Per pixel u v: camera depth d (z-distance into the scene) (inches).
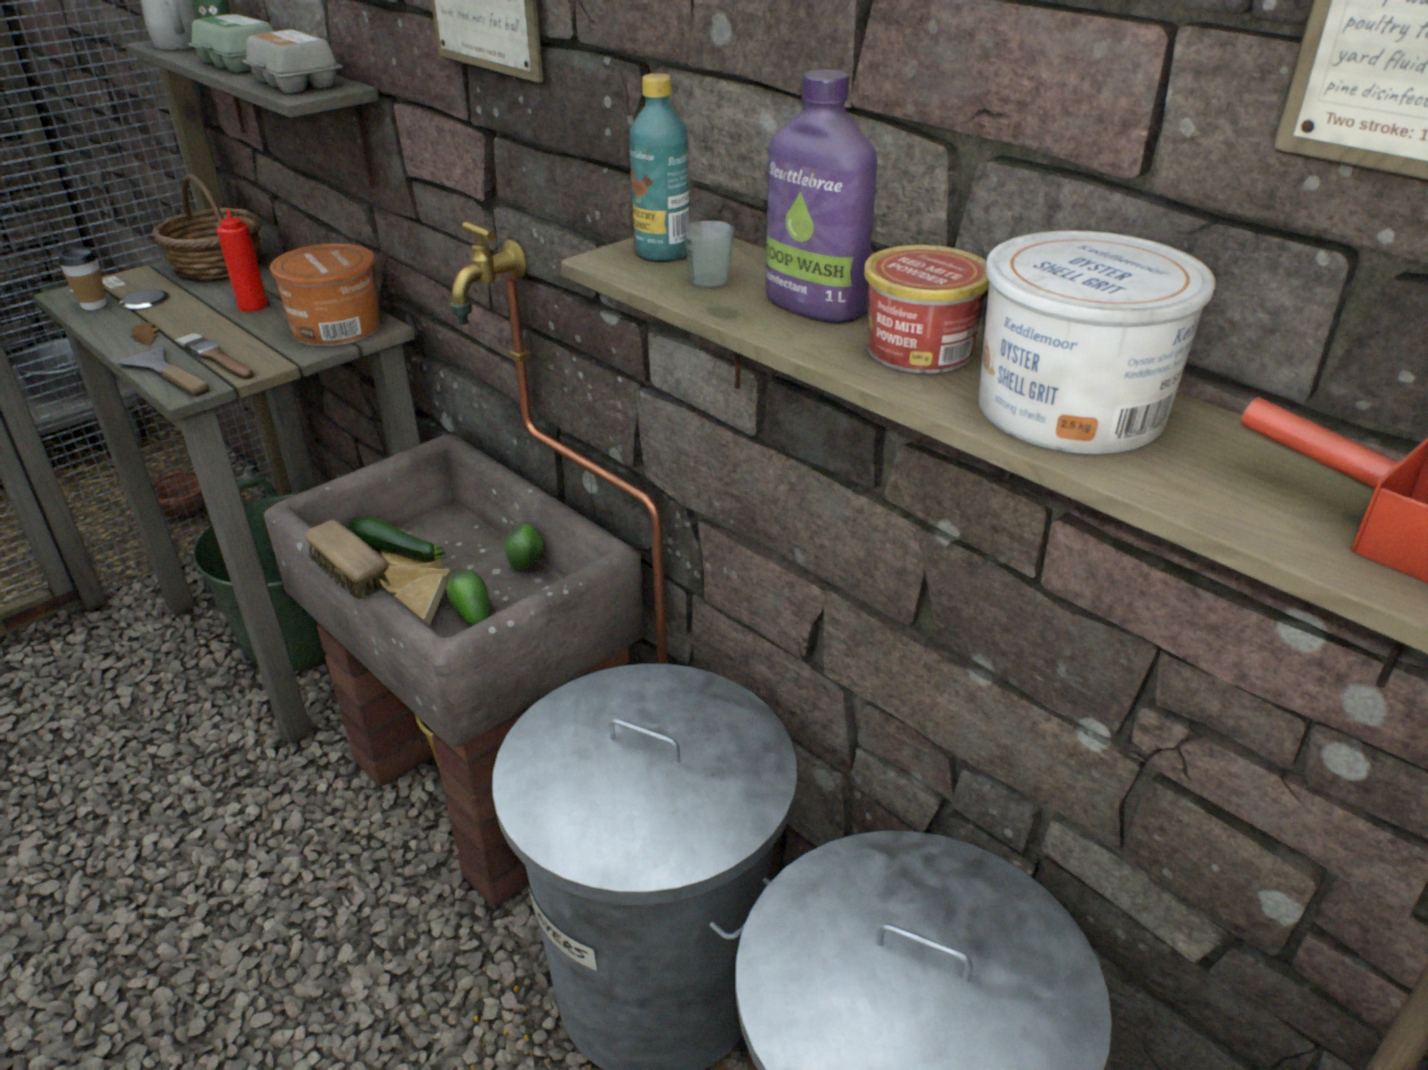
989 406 37.13
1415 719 37.99
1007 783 55.26
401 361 81.50
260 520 100.38
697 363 59.13
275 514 72.97
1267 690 41.83
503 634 63.42
